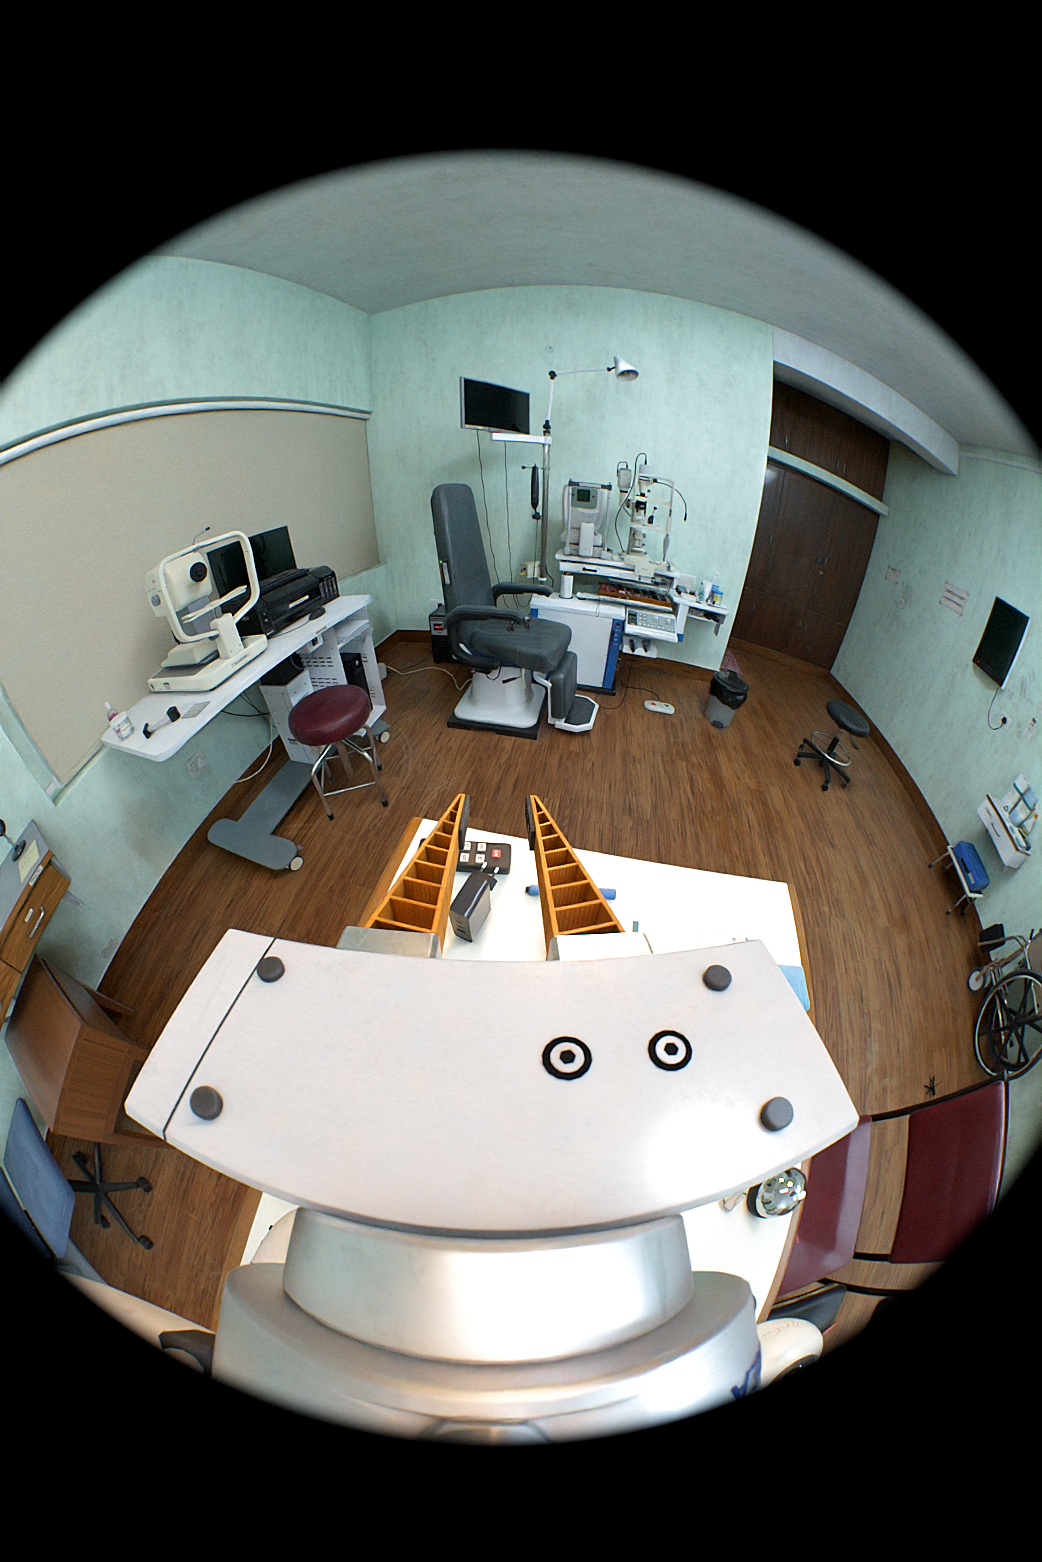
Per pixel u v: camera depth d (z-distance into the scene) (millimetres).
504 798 1705
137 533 719
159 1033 818
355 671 1660
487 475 1926
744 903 497
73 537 443
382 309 858
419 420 1652
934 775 1404
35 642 462
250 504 1217
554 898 110
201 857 1433
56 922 626
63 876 529
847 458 1270
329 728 1268
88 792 804
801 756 1834
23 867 409
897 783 1785
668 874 546
